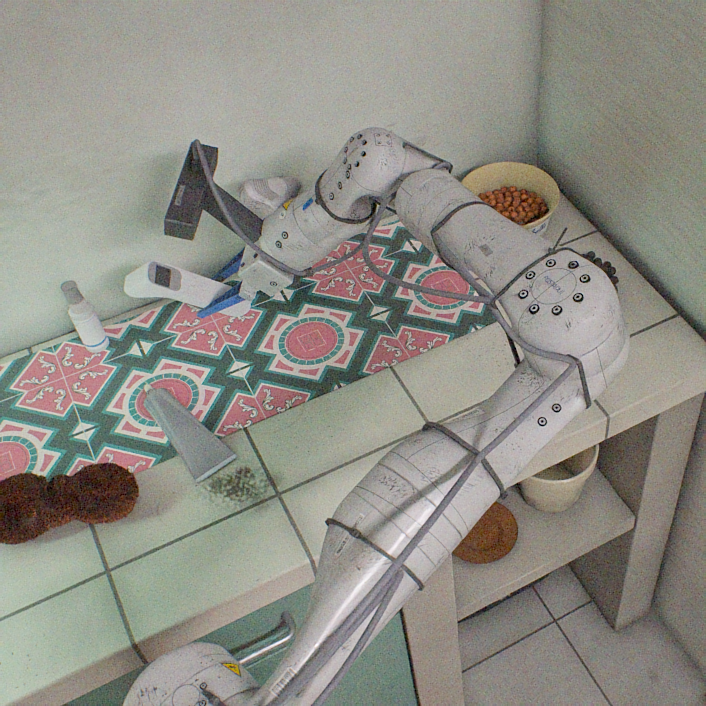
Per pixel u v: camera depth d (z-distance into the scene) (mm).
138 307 1338
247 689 691
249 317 1305
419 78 1321
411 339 1280
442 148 1429
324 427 1187
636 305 1326
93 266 1256
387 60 1274
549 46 1371
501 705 1749
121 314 1311
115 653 997
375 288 1342
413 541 652
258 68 1186
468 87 1376
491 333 1291
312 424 1190
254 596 1058
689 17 1072
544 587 1903
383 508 715
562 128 1433
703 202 1189
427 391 1225
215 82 1169
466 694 1762
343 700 1425
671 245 1293
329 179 1007
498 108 1432
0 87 1043
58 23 1029
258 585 1049
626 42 1199
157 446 1164
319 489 1128
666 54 1136
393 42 1260
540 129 1497
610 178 1366
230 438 1175
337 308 1317
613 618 1816
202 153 1003
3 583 1047
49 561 1065
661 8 1110
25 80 1051
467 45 1325
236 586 1046
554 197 1394
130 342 1274
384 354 1262
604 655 1812
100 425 1185
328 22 1192
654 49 1153
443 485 725
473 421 782
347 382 1231
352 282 1350
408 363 1255
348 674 1374
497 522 1507
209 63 1148
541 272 785
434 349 1271
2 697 965
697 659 1780
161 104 1152
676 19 1094
